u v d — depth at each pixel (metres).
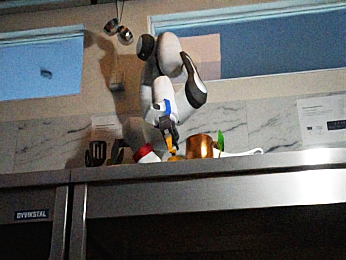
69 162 2.170
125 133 1.899
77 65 3.892
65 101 2.314
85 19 2.495
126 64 2.347
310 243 1.831
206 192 1.306
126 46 2.390
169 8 2.444
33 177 1.378
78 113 2.276
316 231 1.845
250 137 2.090
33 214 1.354
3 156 2.232
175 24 2.473
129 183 1.349
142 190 1.335
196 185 1.318
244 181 1.302
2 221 1.360
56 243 1.302
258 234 1.872
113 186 1.352
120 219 1.677
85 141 2.201
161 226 1.764
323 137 2.041
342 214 1.637
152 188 1.333
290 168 1.294
